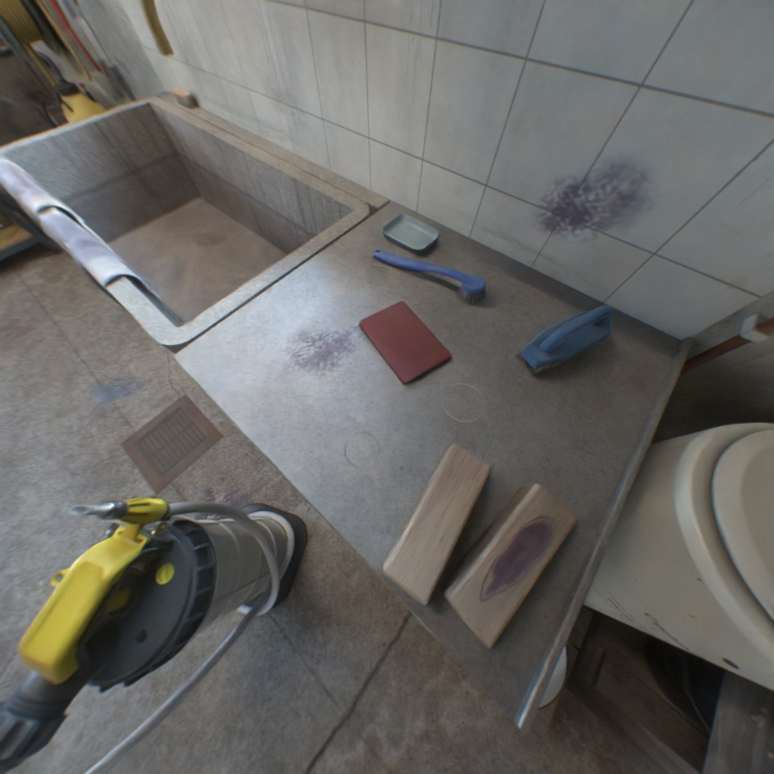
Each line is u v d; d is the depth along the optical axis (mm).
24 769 810
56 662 373
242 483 1172
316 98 591
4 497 1158
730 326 404
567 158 390
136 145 956
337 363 437
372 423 390
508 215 495
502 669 271
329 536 1077
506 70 369
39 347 1515
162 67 885
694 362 436
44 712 379
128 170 976
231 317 483
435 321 473
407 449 372
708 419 517
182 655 921
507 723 840
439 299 497
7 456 1238
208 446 1247
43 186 857
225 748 824
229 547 658
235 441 1257
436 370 429
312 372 430
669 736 730
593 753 810
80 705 870
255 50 609
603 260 446
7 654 928
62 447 1254
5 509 1137
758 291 356
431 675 891
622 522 399
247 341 459
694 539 308
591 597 504
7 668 912
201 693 879
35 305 1659
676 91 295
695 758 712
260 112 732
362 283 518
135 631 472
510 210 487
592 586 480
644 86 306
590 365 429
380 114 523
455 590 266
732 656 304
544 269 520
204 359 443
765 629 266
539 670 265
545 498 301
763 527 287
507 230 515
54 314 1624
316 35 501
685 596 321
